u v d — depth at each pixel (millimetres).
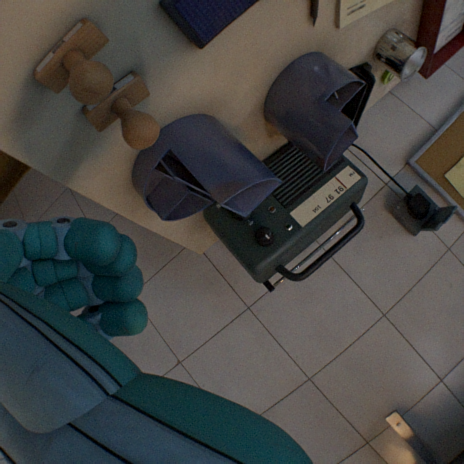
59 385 50
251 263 535
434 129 733
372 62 577
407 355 631
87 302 170
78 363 54
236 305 748
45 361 53
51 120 278
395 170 735
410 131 747
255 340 719
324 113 414
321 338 686
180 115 391
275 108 463
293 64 436
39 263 143
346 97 458
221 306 756
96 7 222
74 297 163
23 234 123
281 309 723
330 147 420
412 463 556
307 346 689
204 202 499
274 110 466
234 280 764
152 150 382
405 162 733
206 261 790
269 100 464
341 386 649
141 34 272
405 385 614
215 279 774
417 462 554
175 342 759
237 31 340
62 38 224
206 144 374
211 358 731
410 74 570
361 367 649
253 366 705
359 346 662
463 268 643
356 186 554
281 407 666
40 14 194
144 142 277
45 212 958
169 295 791
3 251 106
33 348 55
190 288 783
